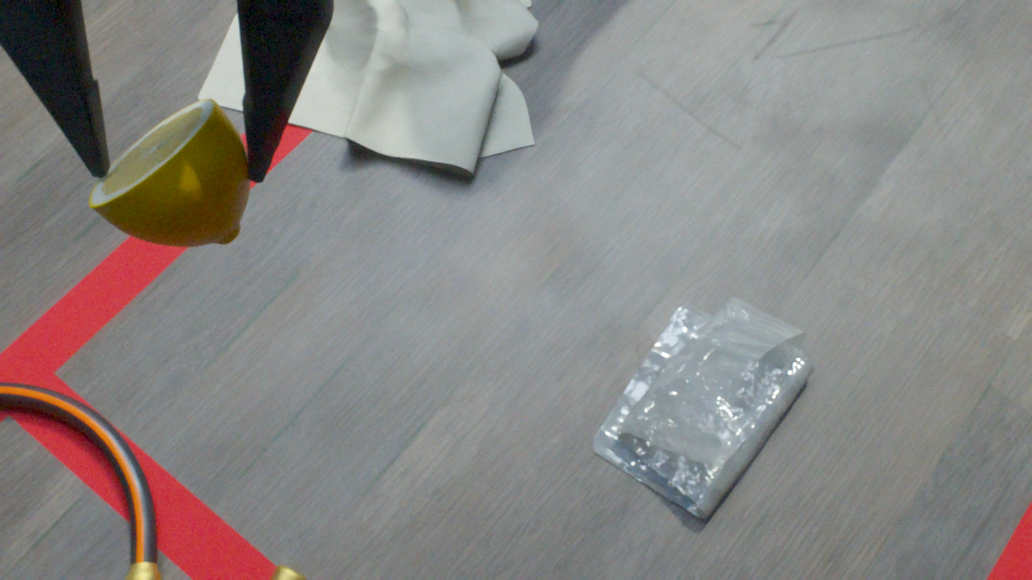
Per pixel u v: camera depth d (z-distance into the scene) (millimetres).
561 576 692
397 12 812
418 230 792
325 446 725
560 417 735
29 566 691
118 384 741
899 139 829
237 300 768
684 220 798
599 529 704
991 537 705
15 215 794
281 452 723
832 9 879
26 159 813
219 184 407
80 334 756
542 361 752
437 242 789
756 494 715
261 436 727
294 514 706
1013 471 723
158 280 774
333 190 805
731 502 712
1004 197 809
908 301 773
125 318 761
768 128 832
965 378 750
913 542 703
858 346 759
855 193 809
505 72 850
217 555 695
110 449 706
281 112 408
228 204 415
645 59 857
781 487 717
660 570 694
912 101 843
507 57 845
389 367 749
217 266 779
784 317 767
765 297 773
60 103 400
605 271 780
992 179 815
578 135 827
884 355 756
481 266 781
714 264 784
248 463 720
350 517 706
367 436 728
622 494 714
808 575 694
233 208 420
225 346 754
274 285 773
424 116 814
